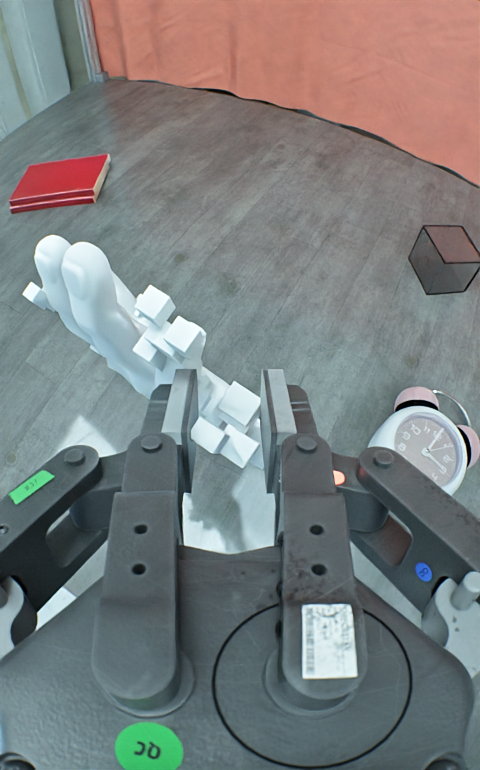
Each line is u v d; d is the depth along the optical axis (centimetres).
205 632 5.9
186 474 11.3
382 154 74.2
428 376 51.9
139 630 5.1
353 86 69.4
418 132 69.8
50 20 94.7
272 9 59.5
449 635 6.1
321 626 5.2
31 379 51.1
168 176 68.7
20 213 65.7
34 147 76.4
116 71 91.4
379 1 48.8
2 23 87.9
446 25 45.5
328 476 9.1
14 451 46.8
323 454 9.8
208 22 68.4
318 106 78.0
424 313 56.3
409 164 73.2
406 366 52.5
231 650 5.6
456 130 65.0
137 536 6.9
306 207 65.2
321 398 50.4
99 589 6.5
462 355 53.5
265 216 63.9
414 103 64.6
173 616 5.3
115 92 87.5
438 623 6.6
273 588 6.7
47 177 65.5
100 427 48.5
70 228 63.2
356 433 48.6
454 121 63.2
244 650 5.6
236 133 75.7
